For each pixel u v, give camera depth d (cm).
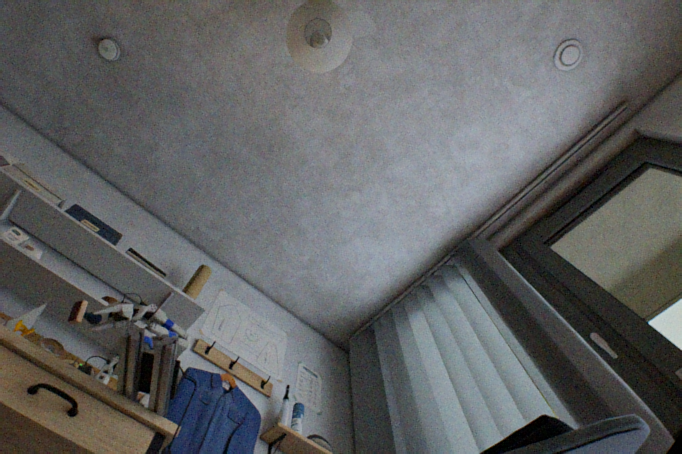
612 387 114.1
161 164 218.5
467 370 168.6
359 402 208.6
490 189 219.2
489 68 192.1
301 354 232.4
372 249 237.9
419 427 166.4
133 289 167.2
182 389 146.6
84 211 164.1
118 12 186.0
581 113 199.9
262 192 224.0
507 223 227.3
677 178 237.3
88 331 139.8
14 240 132.9
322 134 208.7
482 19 182.9
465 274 208.2
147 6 184.6
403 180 218.4
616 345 135.3
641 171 183.6
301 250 239.6
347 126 206.5
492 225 225.3
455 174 216.0
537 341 142.9
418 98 199.3
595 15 180.5
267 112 204.6
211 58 193.9
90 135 212.5
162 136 211.6
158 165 218.8
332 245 237.5
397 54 190.7
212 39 190.1
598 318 147.7
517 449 85.6
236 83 198.7
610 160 199.5
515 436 89.9
